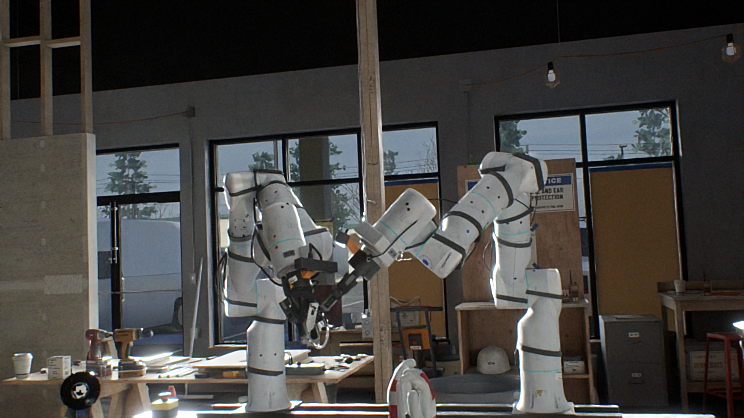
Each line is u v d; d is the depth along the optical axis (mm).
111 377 3794
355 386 6999
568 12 7191
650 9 7014
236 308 2439
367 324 3790
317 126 7724
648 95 6971
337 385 7041
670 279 6995
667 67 6947
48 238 5985
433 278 7521
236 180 2315
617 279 7104
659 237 7039
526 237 2223
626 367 6260
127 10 8337
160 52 8207
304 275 1878
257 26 7952
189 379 3649
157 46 8220
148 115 8195
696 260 6786
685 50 6919
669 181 7050
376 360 3774
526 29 7276
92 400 1935
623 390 6254
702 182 6814
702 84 6866
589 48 7124
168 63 8176
